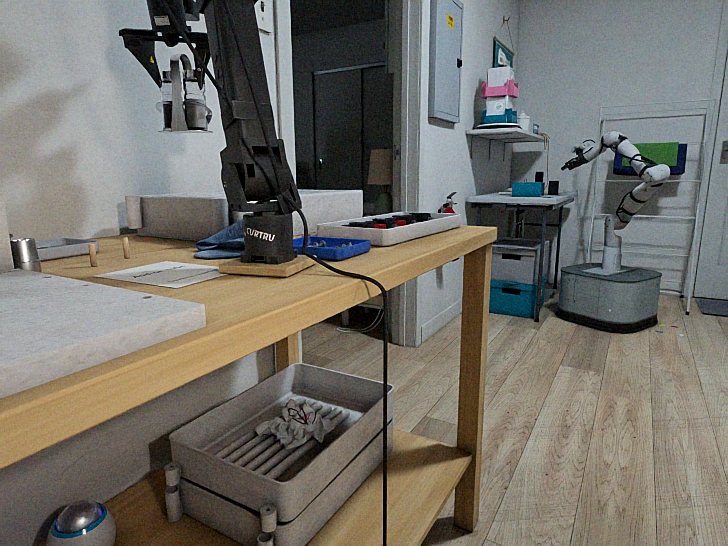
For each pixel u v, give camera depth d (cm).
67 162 86.9
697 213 296.6
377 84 497.3
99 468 98.2
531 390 191.6
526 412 173.9
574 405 178.9
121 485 103.0
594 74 338.3
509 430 161.9
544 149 331.7
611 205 347.5
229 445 97.8
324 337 255.6
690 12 304.8
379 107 500.8
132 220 89.8
